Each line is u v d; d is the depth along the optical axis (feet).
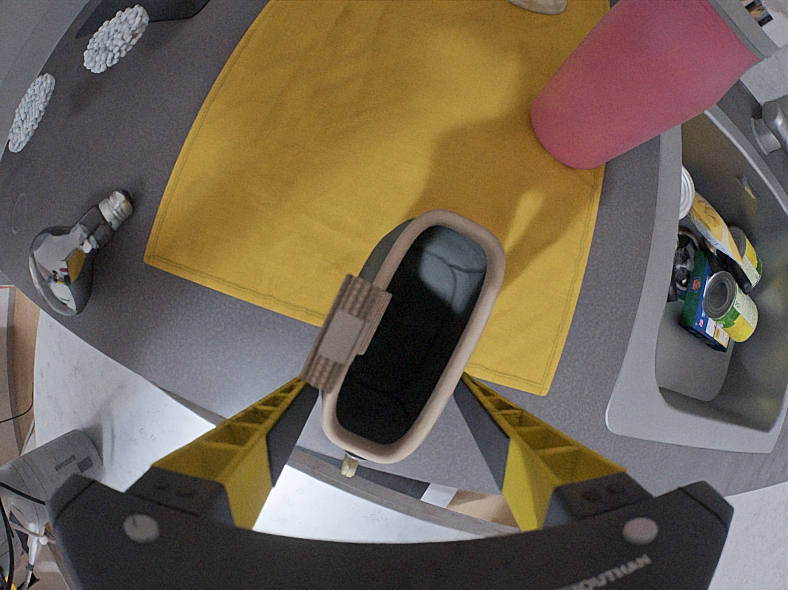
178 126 0.737
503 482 0.300
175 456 0.216
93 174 0.723
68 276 0.566
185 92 0.733
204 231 0.751
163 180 0.741
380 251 0.527
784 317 1.051
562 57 0.777
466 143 0.773
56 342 1.148
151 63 0.717
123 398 1.182
